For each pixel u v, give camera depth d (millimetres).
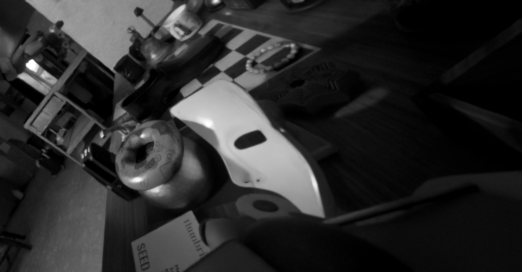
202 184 244
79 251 1460
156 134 282
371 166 160
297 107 219
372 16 227
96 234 1423
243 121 210
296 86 242
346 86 200
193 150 267
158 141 268
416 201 51
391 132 162
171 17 632
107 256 327
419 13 184
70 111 2778
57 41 692
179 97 444
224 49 418
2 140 4387
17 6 3721
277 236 53
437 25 167
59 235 1842
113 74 3495
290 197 177
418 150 147
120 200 389
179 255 226
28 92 6138
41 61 4918
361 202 153
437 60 166
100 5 1230
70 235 1691
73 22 1331
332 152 179
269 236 54
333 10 271
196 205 252
